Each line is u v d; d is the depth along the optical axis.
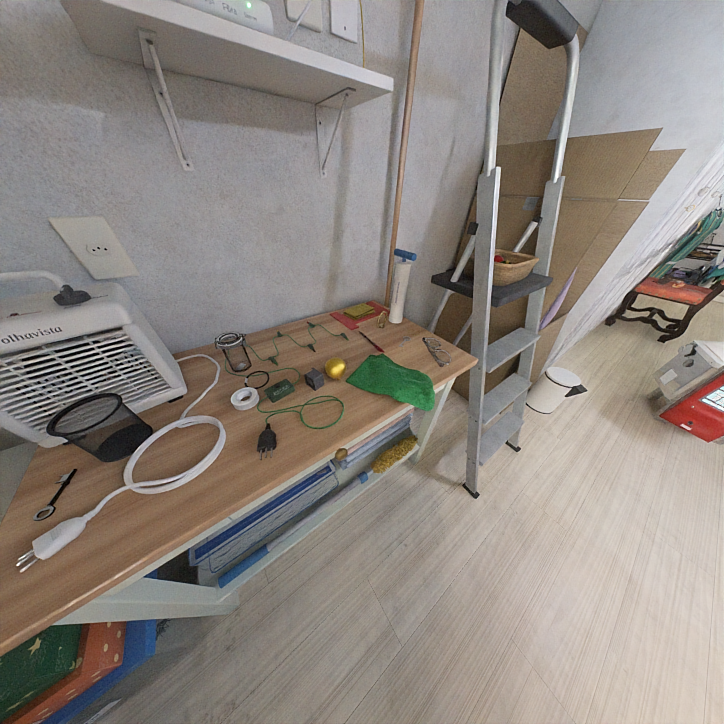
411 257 0.650
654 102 0.830
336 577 0.785
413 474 1.075
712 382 1.047
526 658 0.659
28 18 0.315
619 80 0.871
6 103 0.337
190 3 0.285
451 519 0.932
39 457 0.390
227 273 0.628
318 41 0.485
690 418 1.090
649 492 1.039
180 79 0.412
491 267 0.594
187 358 0.613
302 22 0.453
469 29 0.639
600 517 0.953
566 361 1.837
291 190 0.606
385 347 0.689
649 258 1.565
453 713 0.586
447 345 0.707
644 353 1.962
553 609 0.738
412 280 1.101
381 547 0.853
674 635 0.701
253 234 0.612
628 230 0.969
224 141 0.486
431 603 0.741
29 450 0.523
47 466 0.379
